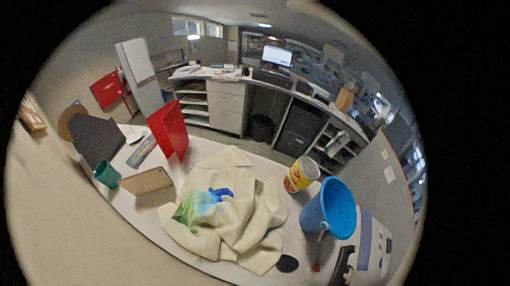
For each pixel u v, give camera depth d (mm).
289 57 559
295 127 1115
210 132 1767
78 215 123
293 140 1261
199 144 429
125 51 679
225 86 1020
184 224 266
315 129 974
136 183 288
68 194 136
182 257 267
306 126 1018
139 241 259
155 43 1336
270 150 1568
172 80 1149
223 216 257
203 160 388
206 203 296
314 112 889
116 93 1447
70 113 173
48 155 114
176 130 317
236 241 233
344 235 141
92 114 1297
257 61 3428
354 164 796
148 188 328
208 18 1407
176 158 405
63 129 172
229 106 1242
